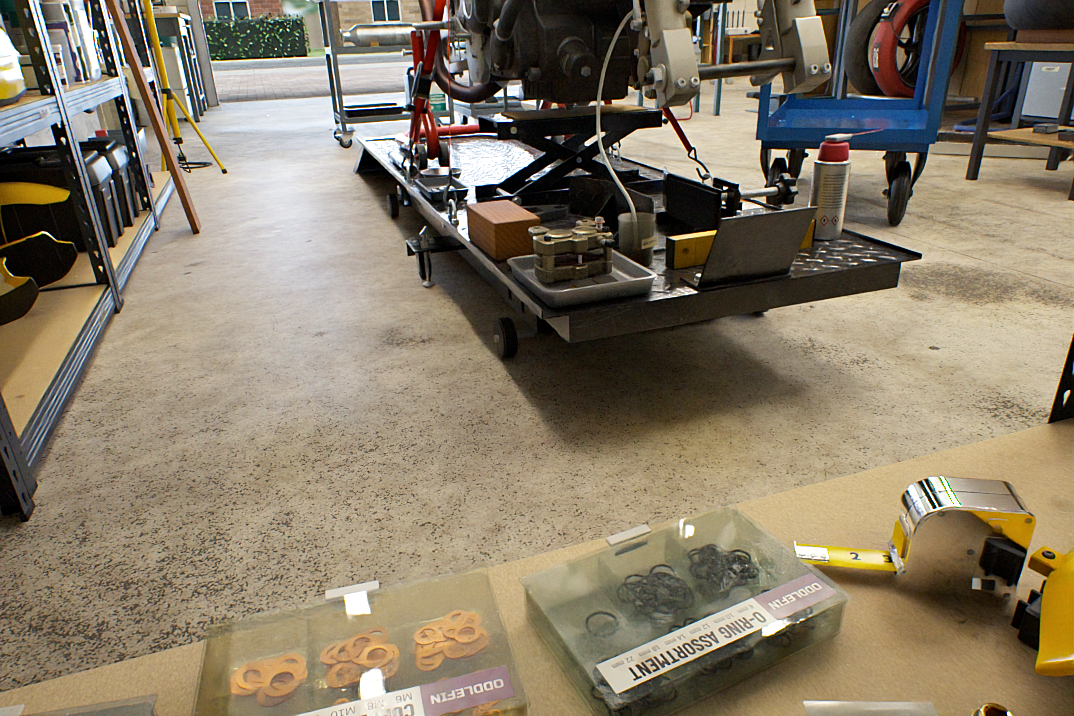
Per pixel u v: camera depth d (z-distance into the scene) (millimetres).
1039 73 3615
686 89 1055
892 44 4347
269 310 1819
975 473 742
